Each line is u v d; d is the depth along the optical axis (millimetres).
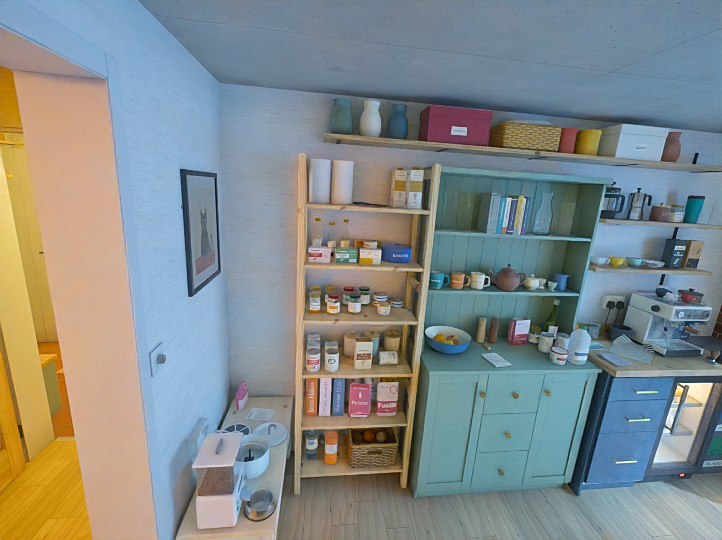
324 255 1747
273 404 2120
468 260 2132
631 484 2216
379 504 1985
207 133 1594
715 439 2385
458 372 1817
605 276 2330
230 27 1110
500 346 2151
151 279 1099
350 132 1793
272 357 2161
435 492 2057
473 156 2011
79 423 1045
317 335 2083
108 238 926
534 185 2066
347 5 932
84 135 860
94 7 792
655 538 1884
